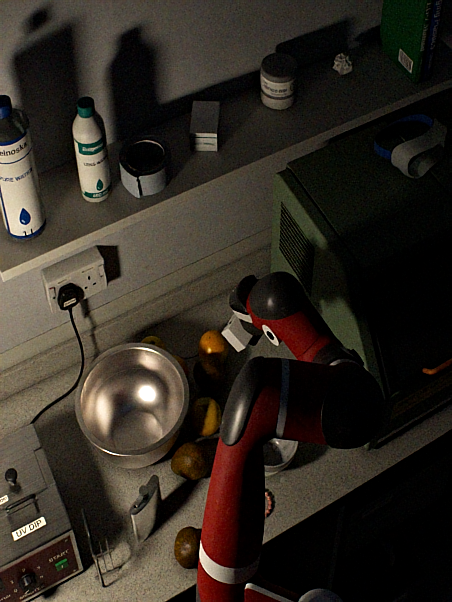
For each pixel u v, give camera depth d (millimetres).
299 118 1851
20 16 1525
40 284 1938
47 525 1684
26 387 2083
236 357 2141
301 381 1242
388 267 1826
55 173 1751
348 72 1928
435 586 2719
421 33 1840
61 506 1709
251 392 1239
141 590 1781
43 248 1626
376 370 1841
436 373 1912
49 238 1641
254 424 1245
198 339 2174
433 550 2794
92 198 1689
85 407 1960
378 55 1990
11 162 1505
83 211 1684
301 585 2528
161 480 1936
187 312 2227
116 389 2041
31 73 1607
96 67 1676
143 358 2018
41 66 1610
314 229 1861
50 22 1564
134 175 1679
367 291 1807
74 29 1600
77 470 1951
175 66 1776
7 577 1661
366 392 1242
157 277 2128
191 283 2190
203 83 1842
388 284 1825
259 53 1873
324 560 2261
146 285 2118
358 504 2374
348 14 1939
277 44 1884
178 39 1739
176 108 1844
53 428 2018
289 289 1627
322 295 1928
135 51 1702
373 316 1816
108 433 2003
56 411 2046
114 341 2153
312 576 2401
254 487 1308
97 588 1783
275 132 1823
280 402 1232
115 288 2074
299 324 1636
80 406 1899
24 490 1726
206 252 2168
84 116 1578
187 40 1752
